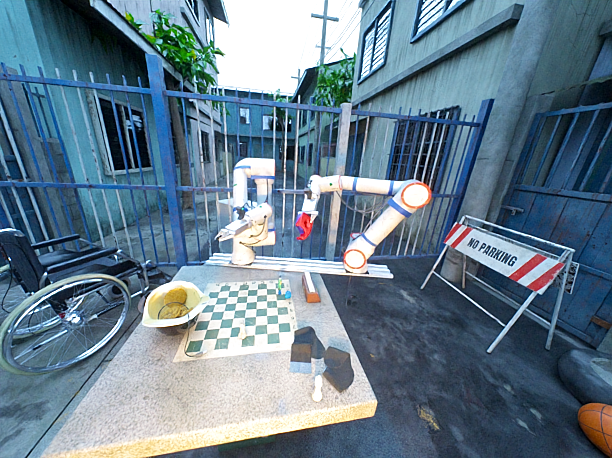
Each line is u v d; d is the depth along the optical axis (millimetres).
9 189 2065
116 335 1558
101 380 609
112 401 561
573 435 1122
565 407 1254
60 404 1128
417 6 3412
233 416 544
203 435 517
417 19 3466
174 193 2041
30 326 1592
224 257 1356
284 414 554
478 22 2490
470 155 2490
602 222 1607
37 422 1050
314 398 588
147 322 659
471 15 2575
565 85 2393
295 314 907
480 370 1452
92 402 556
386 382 1337
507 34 2191
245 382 626
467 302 2170
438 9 3062
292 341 773
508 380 1394
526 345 1681
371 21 4897
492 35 2336
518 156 2114
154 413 540
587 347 1695
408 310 2002
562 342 1731
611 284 1560
